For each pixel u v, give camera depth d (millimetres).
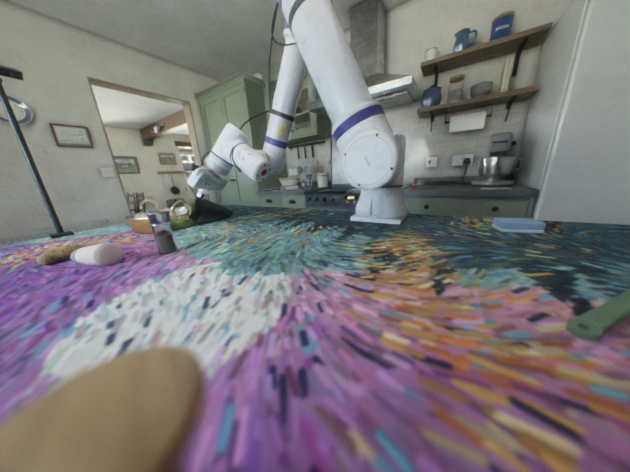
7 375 213
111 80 1938
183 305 316
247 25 1825
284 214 1010
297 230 705
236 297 329
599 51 892
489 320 249
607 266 355
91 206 1915
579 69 933
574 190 1037
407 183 2029
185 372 68
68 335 266
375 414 160
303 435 150
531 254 418
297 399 174
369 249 496
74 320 296
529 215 1189
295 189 2228
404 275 366
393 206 719
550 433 143
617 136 925
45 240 776
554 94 1100
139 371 69
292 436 150
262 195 2360
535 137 1284
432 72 1665
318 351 220
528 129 1424
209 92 2433
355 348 221
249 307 302
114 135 4699
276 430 154
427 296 302
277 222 845
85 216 1890
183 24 1769
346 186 2345
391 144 505
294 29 568
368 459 135
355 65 547
